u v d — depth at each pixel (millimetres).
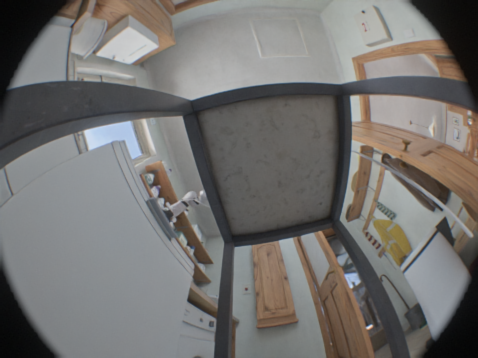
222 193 399
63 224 113
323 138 323
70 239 120
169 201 1410
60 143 177
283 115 303
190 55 1219
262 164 360
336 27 743
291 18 897
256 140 332
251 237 457
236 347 815
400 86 82
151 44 646
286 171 368
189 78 1371
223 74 1360
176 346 232
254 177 377
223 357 140
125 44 472
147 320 211
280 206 420
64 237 108
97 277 149
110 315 126
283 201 411
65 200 127
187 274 495
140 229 332
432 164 205
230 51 1217
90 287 121
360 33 515
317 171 366
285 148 340
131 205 319
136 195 346
